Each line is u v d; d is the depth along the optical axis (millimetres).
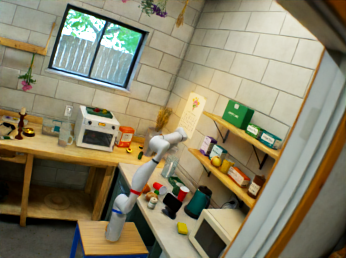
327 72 593
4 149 1772
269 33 1746
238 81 1972
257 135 1526
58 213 2338
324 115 578
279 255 684
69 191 2770
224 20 2256
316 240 849
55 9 2024
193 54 2631
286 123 1519
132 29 2523
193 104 2462
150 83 2753
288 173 656
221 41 2247
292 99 1504
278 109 1591
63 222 2443
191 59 2648
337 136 552
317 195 624
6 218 2111
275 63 1665
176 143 1787
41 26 2034
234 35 2098
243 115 1678
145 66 2647
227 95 2060
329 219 816
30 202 2298
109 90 2586
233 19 2142
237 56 2026
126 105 2738
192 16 2624
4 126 2004
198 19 2668
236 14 2114
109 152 2394
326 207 742
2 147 1737
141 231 2022
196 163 2258
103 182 2318
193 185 2235
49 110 2390
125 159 2380
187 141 2443
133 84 2674
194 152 1926
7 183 2394
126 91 2652
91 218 2477
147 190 1895
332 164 592
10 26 1903
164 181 2238
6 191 2172
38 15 1979
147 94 2792
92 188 2822
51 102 2368
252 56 1874
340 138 557
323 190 666
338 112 553
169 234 1523
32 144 1927
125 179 2056
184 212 1847
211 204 1986
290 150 664
